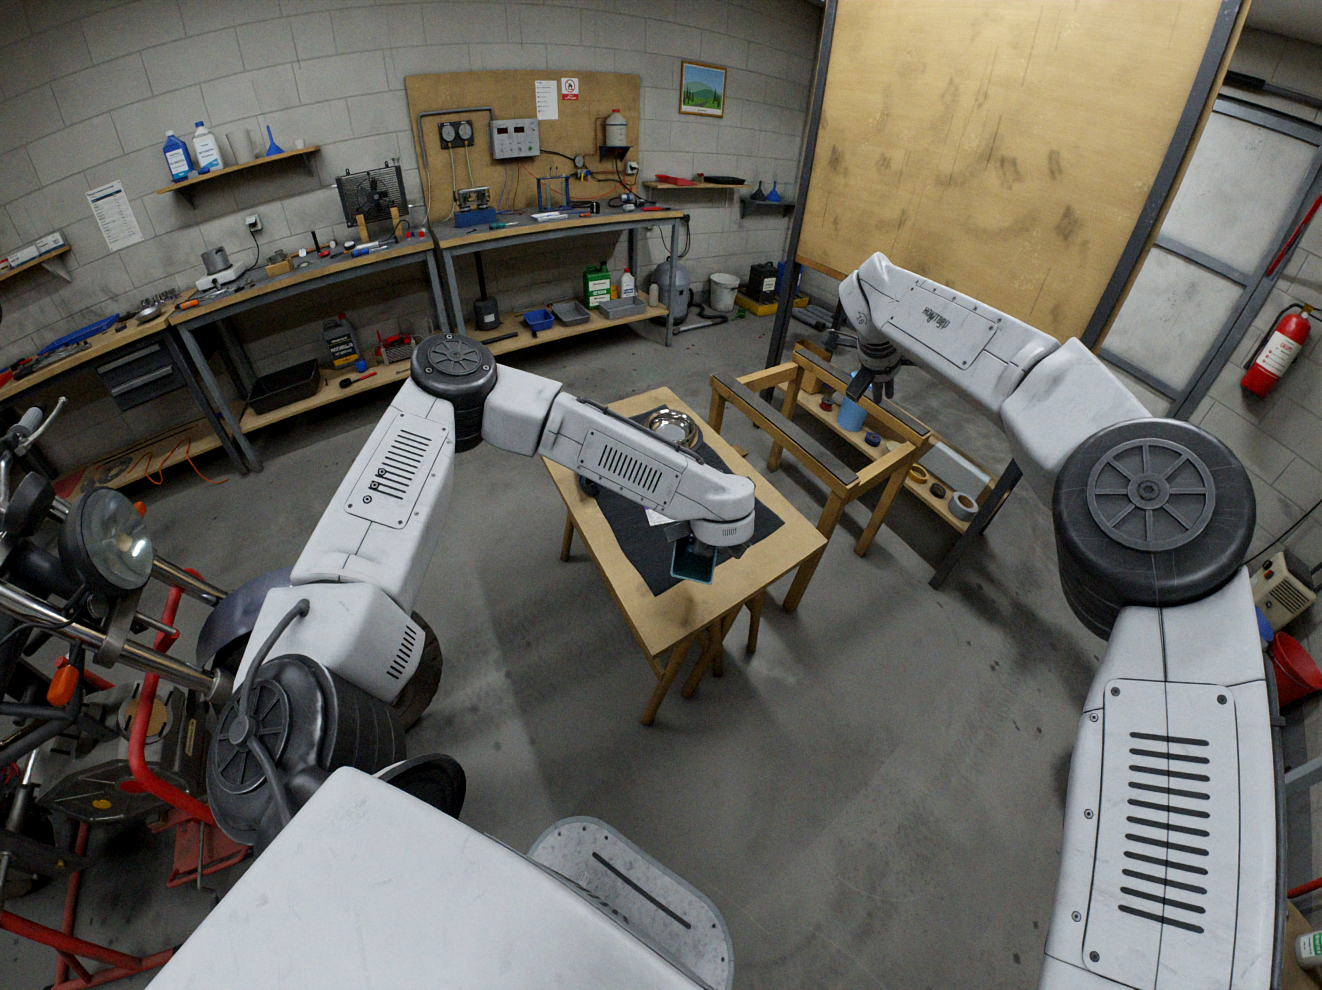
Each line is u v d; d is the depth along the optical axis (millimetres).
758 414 1317
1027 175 861
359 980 97
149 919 636
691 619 832
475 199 2338
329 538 284
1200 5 374
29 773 464
